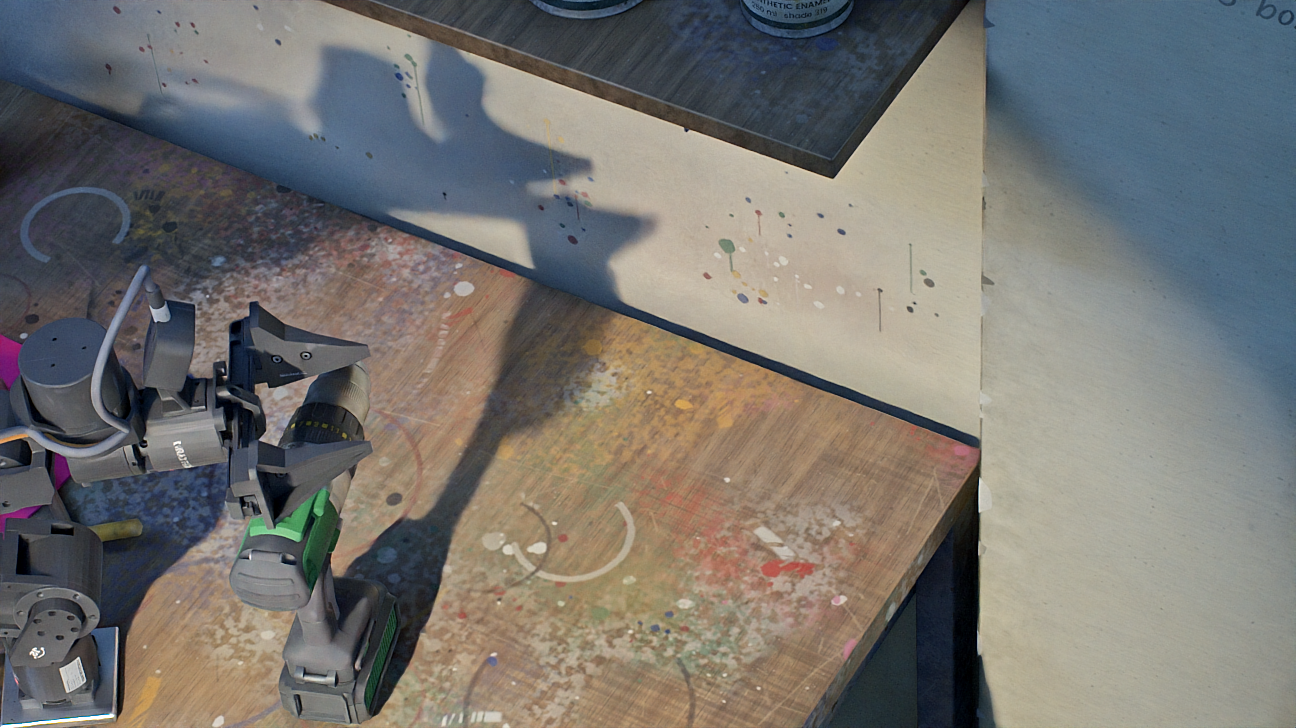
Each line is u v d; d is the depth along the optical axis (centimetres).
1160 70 201.6
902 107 228.5
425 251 265.9
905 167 232.6
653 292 258.4
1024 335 225.4
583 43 208.2
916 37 206.4
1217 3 195.4
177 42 269.7
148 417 216.1
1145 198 209.9
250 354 221.7
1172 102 202.9
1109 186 210.9
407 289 263.0
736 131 202.2
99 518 248.5
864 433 248.9
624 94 205.5
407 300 262.1
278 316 261.9
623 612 238.6
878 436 248.6
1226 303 212.5
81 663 233.1
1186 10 197.1
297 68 263.3
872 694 280.7
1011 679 253.9
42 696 233.9
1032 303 222.7
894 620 254.6
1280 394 215.7
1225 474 224.1
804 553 241.2
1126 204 211.2
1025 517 239.1
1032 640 249.0
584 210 255.9
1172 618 238.0
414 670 236.2
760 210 244.4
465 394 254.6
